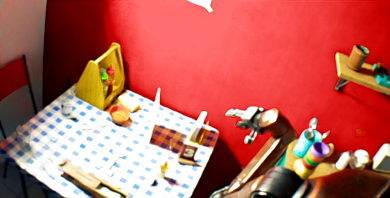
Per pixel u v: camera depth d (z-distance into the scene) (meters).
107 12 1.745
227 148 1.721
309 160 1.199
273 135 1.057
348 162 1.419
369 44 1.320
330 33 1.374
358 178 0.611
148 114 1.674
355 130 1.437
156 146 1.477
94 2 1.759
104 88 1.590
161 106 1.761
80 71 1.935
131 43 1.744
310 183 0.639
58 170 1.175
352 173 0.632
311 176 1.308
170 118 1.688
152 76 1.755
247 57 1.540
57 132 1.373
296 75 1.479
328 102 1.455
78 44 1.881
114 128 1.514
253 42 1.511
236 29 1.523
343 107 1.433
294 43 1.444
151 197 1.189
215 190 1.845
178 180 1.312
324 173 1.333
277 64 1.498
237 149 1.701
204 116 1.599
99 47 1.829
